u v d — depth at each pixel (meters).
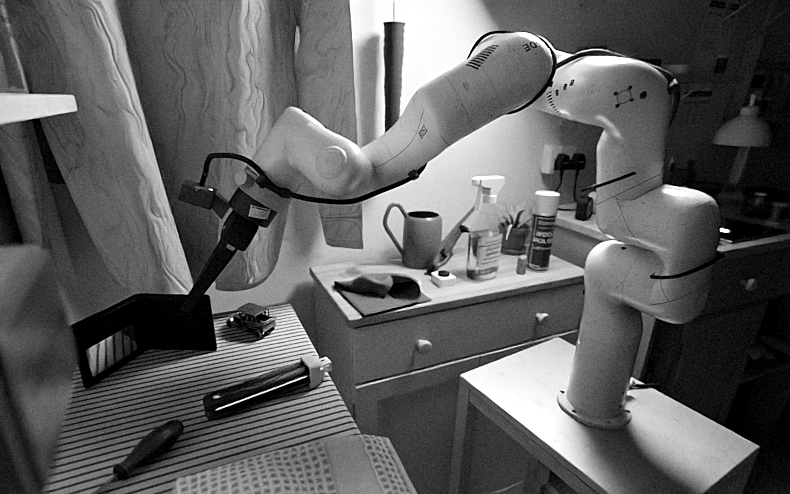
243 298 1.124
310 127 0.561
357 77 1.057
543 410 0.786
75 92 0.606
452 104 0.529
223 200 0.593
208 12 0.645
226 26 0.623
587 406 0.757
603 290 0.695
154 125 0.670
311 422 0.517
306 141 0.555
